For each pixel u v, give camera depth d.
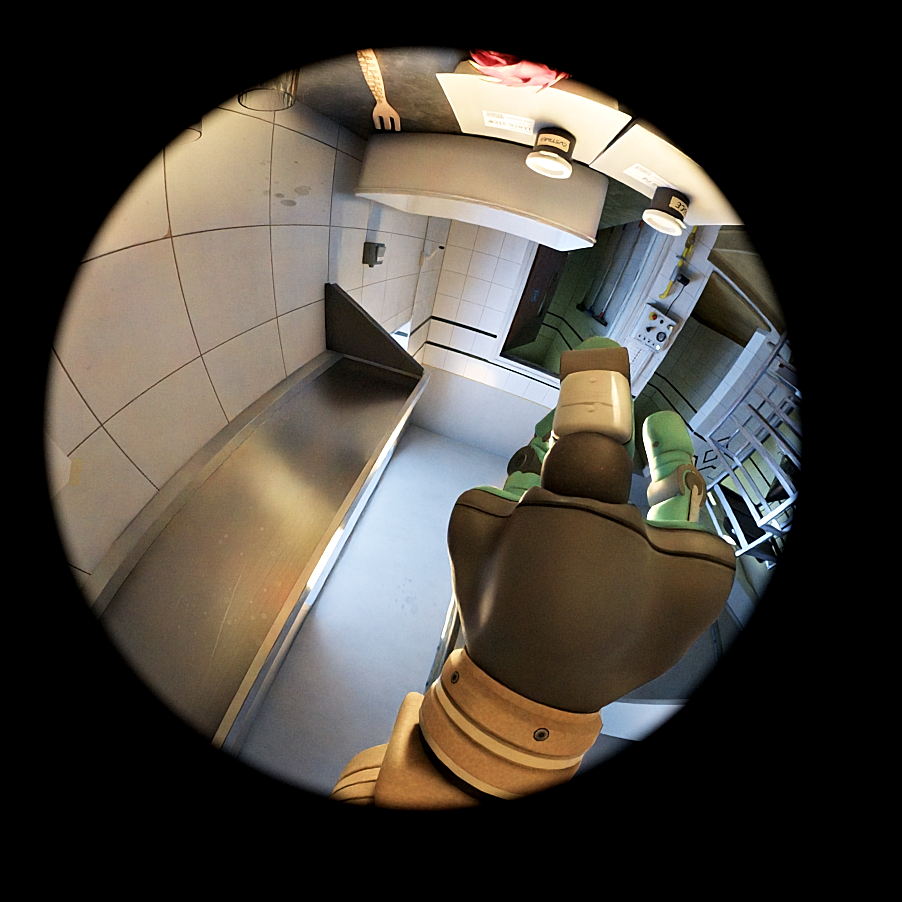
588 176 0.259
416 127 0.273
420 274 1.238
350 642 1.157
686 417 2.352
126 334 0.163
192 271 0.222
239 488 0.345
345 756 0.595
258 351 0.432
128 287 0.141
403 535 1.806
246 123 0.139
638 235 1.502
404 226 0.803
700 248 0.760
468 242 1.421
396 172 0.361
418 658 1.149
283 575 0.270
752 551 0.491
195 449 0.339
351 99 0.176
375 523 1.837
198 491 0.316
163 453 0.270
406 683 1.016
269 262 0.355
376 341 0.618
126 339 0.165
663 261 0.965
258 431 0.445
